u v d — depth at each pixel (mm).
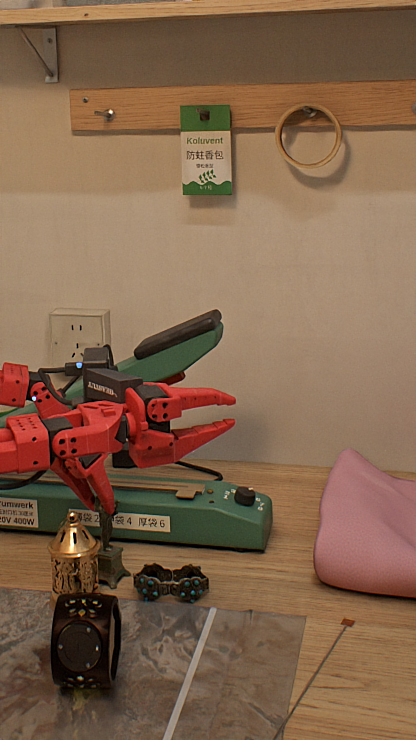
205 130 1508
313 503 1447
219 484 1381
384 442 1546
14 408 1589
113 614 1085
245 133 1533
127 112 1551
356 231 1513
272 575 1258
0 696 1042
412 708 1001
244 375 1584
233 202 1551
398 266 1505
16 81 1608
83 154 1598
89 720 1000
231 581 1247
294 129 1514
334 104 1476
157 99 1537
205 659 1092
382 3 1268
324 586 1228
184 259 1582
